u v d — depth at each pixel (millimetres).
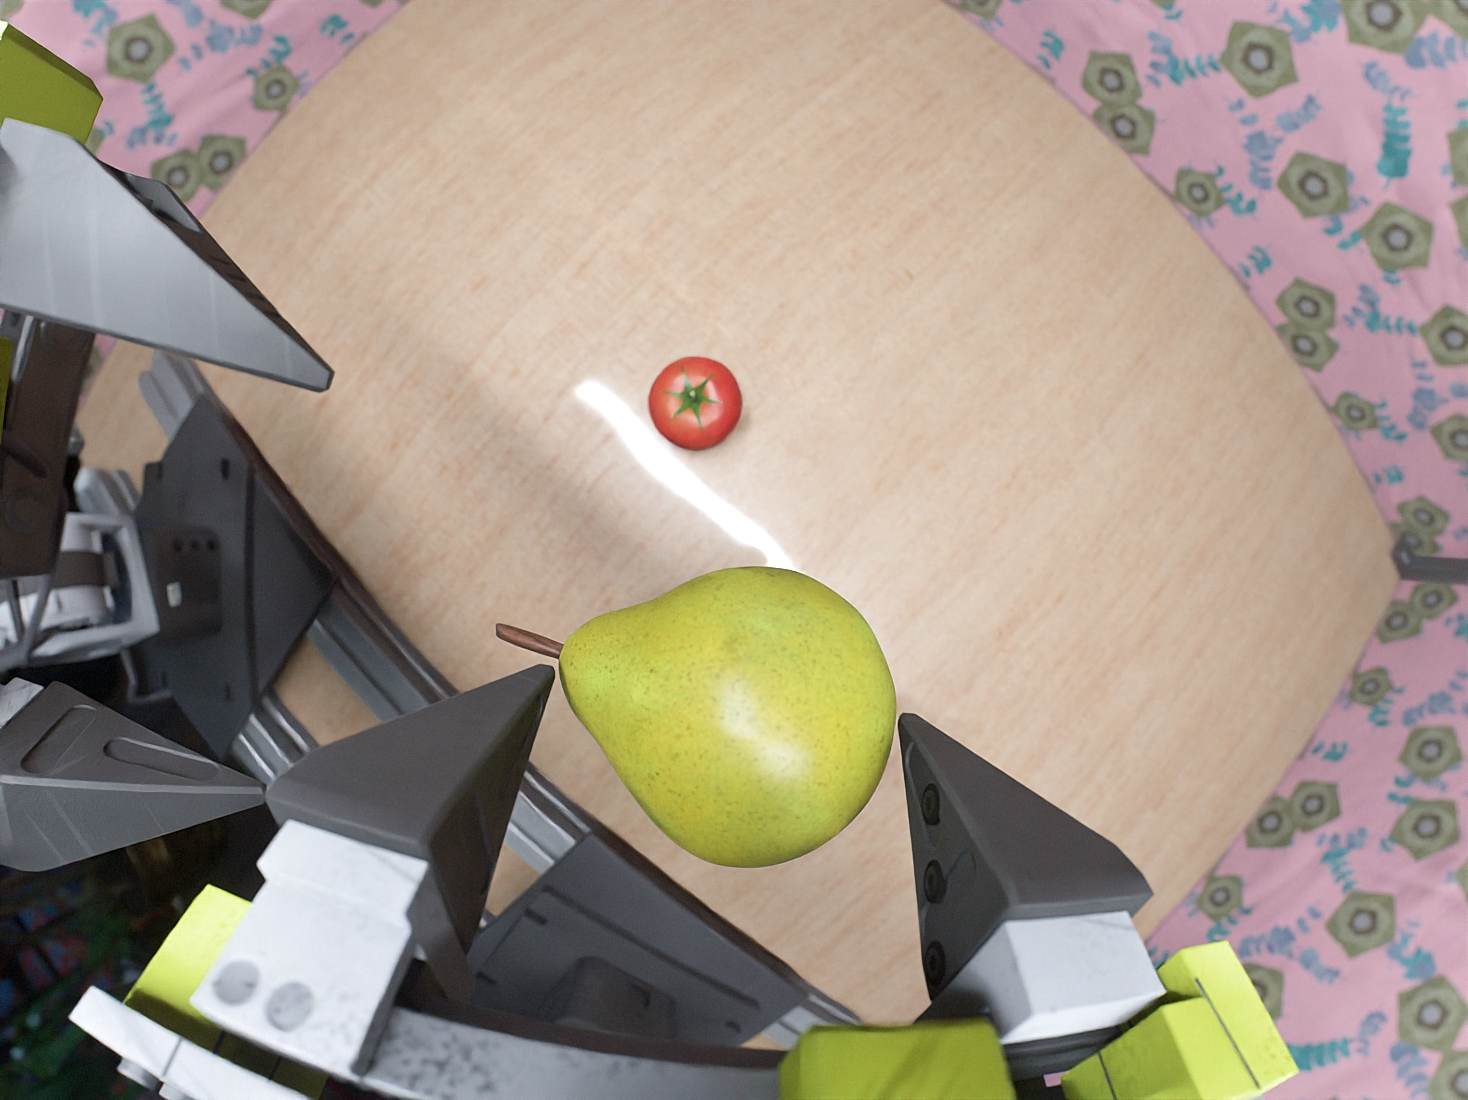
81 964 883
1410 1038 159
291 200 354
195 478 307
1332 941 252
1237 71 237
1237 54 227
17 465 111
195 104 271
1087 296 372
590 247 363
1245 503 380
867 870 383
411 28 350
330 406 362
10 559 114
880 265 368
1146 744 385
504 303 363
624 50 357
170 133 271
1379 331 283
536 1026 59
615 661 115
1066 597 379
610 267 364
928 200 367
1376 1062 166
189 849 934
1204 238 369
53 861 59
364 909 55
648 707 102
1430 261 212
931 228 368
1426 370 263
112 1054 582
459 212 359
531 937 324
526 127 358
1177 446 377
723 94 360
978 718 380
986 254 369
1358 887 262
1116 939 63
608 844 363
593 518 370
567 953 324
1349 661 389
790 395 370
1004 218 368
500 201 360
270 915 51
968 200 367
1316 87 201
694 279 366
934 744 110
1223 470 379
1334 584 386
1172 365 375
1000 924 67
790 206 365
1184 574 381
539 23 354
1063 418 374
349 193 356
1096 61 314
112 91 206
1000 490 375
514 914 332
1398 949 205
